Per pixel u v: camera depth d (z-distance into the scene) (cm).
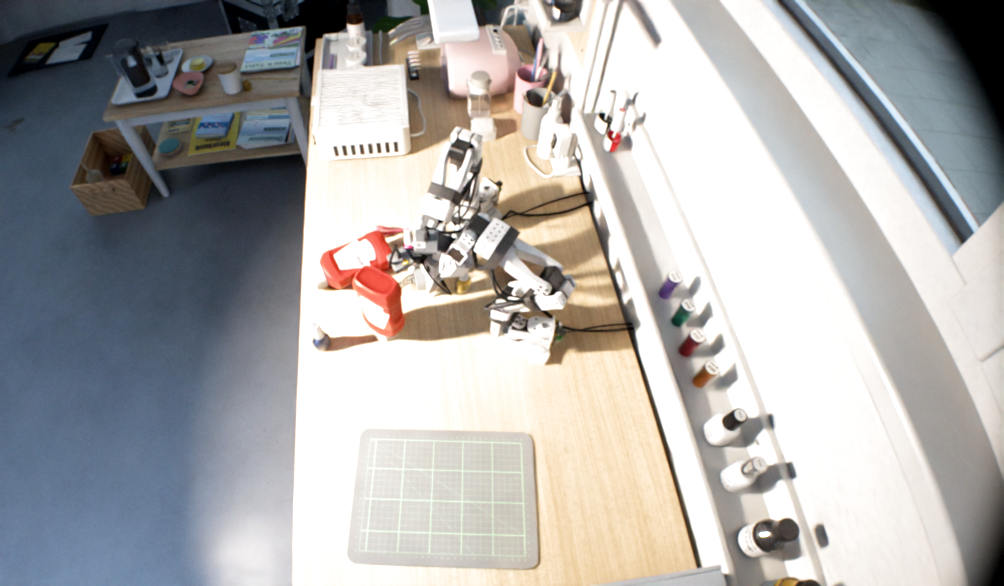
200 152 211.3
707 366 64.1
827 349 49.8
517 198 116.1
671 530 81.3
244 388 177.0
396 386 93.9
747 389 62.7
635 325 98.7
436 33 66.2
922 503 36.8
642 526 81.7
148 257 205.3
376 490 84.6
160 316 191.4
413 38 147.6
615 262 105.7
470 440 88.6
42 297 196.5
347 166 121.4
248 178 226.1
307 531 81.8
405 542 80.7
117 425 170.3
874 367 41.6
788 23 58.1
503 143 124.9
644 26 80.7
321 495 84.5
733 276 65.5
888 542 42.6
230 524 154.9
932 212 43.0
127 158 228.0
